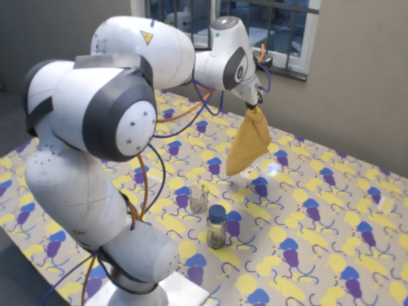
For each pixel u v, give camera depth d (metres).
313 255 0.926
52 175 0.330
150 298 0.678
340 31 1.157
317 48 1.261
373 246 0.939
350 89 1.273
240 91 0.843
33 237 0.967
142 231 0.538
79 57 0.341
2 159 1.324
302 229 1.014
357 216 1.052
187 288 0.830
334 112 1.384
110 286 0.826
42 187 0.329
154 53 0.378
